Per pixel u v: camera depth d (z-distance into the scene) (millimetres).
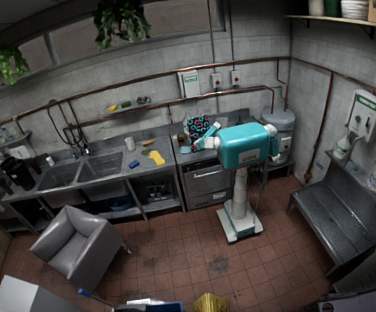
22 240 2405
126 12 1145
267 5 1854
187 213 2619
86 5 1555
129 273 1991
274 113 2384
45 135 2233
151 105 2286
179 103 2382
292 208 2394
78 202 2220
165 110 2400
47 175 2318
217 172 2198
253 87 2379
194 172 2214
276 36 2081
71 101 2082
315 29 1675
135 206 2582
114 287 1854
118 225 2574
